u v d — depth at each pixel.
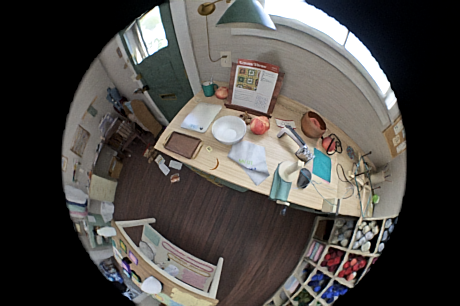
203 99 0.573
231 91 0.478
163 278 0.226
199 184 1.243
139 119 1.022
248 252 0.918
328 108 0.398
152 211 1.071
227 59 0.393
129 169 1.302
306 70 0.284
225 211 1.126
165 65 0.434
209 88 0.515
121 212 0.962
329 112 0.415
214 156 0.425
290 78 0.382
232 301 0.457
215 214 1.111
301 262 0.695
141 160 1.369
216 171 0.402
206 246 0.947
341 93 0.249
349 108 0.275
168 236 0.956
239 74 0.391
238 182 0.386
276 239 0.969
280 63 0.324
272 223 1.056
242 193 1.204
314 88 0.351
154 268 0.268
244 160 0.391
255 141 0.450
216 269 0.624
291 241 0.934
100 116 0.530
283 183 0.332
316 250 0.641
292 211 1.096
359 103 0.185
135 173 1.277
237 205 1.152
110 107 0.712
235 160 0.400
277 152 0.430
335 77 0.201
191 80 0.587
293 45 0.188
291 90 0.451
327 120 0.449
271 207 1.132
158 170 1.306
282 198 0.310
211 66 0.463
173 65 0.448
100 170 0.784
